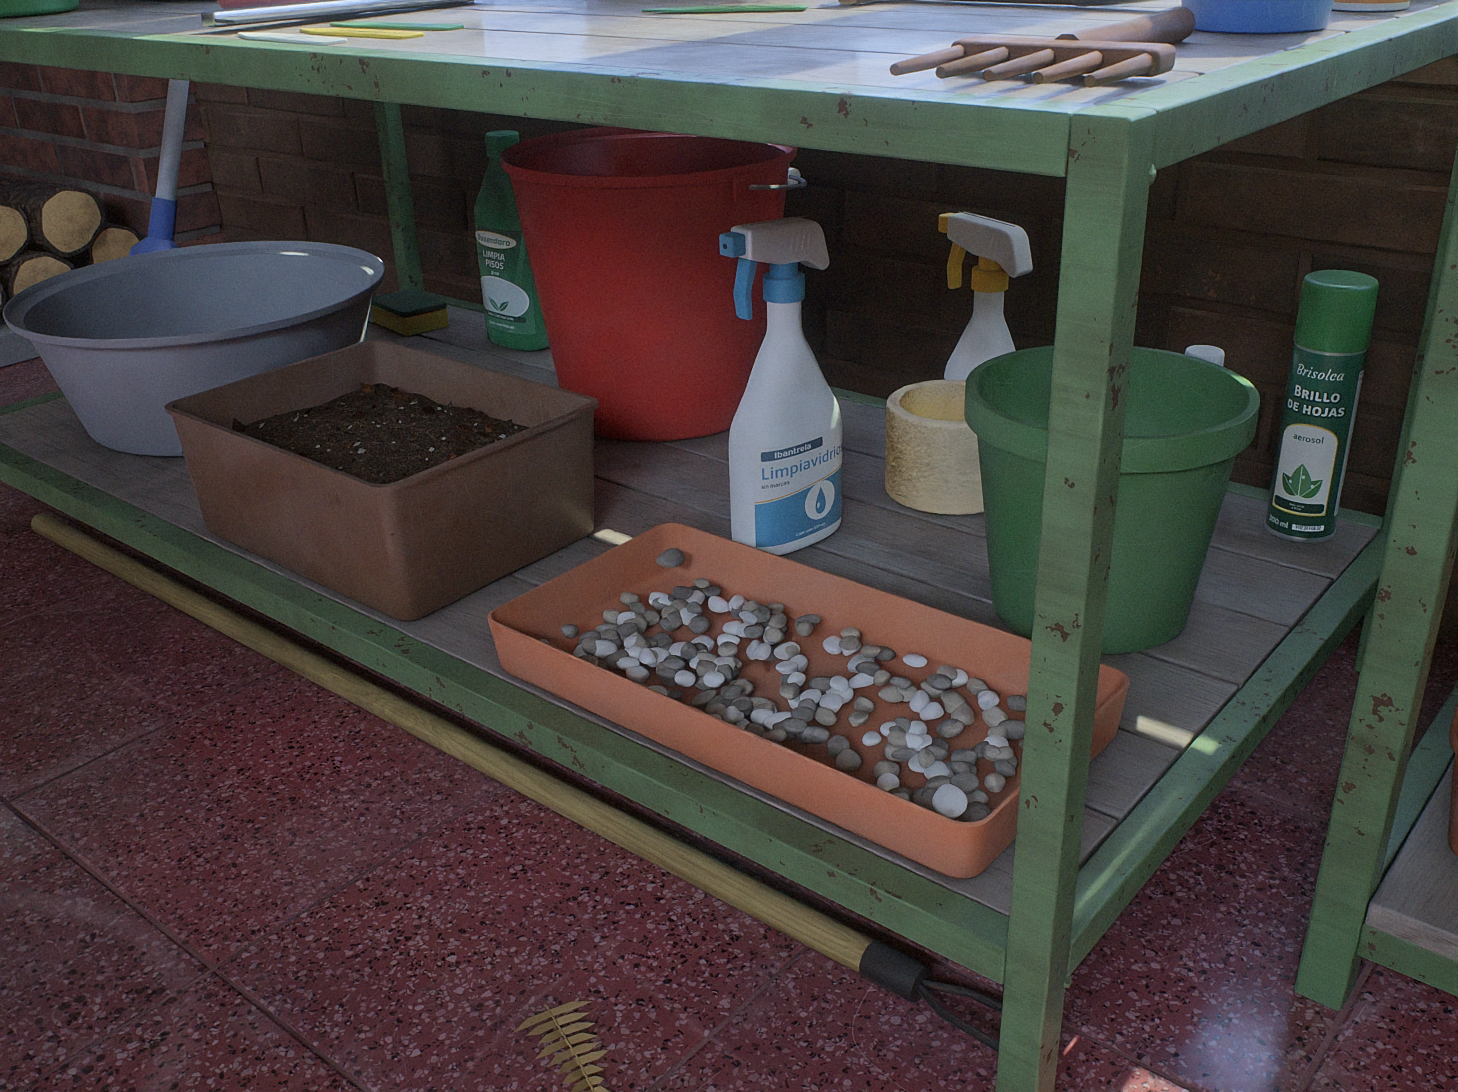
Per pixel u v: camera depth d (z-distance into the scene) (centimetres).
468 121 183.1
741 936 92.5
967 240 122.6
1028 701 63.8
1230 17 74.8
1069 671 61.6
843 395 147.0
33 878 99.9
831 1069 81.9
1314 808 103.1
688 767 86.6
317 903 97.0
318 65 80.4
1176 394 102.0
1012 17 86.8
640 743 89.0
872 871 76.7
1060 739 63.3
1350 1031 83.3
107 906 96.9
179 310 157.0
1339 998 84.1
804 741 86.4
